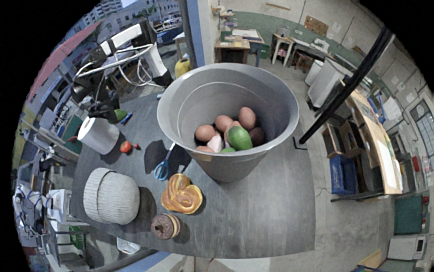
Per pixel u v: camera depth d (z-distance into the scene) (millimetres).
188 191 392
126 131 514
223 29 1191
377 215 1168
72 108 2133
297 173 465
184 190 392
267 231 411
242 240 403
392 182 484
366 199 1036
